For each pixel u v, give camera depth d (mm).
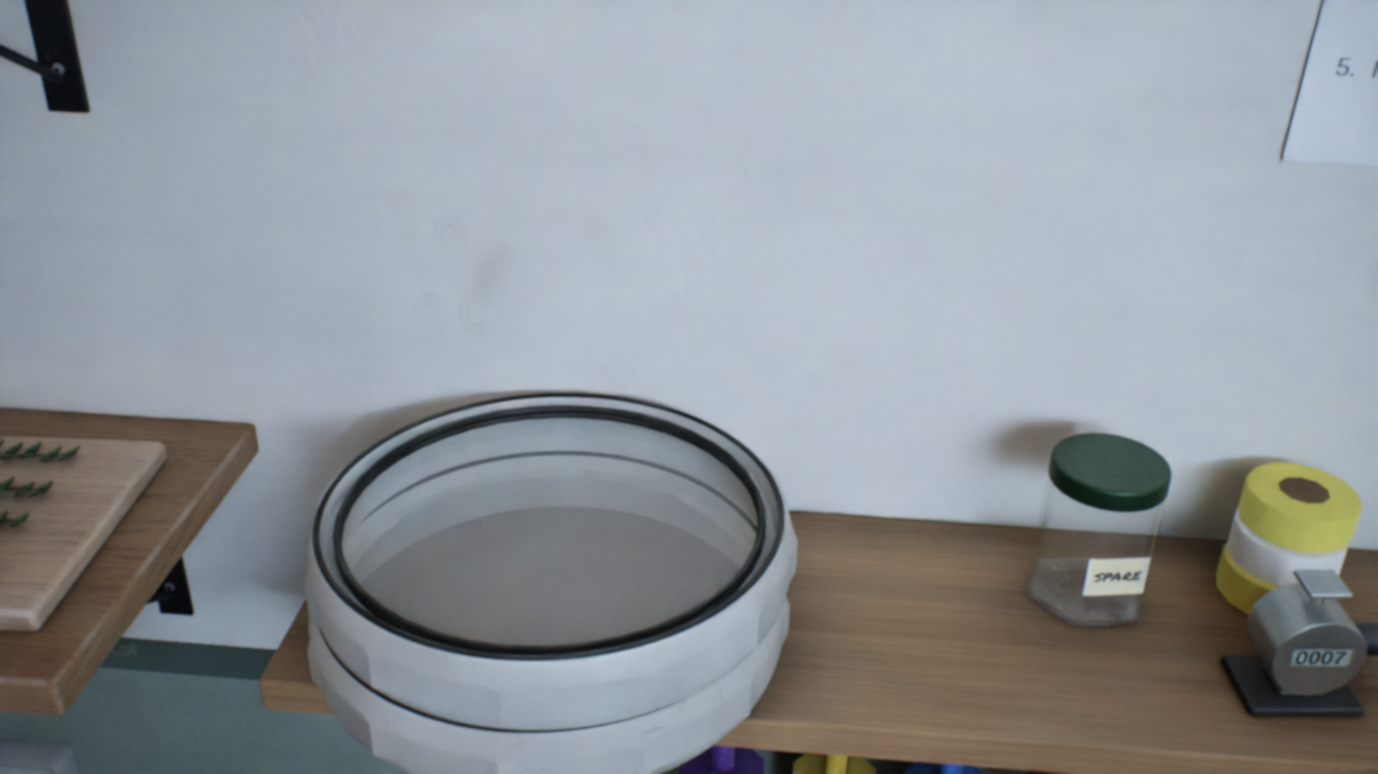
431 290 771
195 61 717
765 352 770
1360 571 771
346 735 950
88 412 835
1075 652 702
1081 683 680
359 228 756
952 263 732
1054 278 731
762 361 773
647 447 790
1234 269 719
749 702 639
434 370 797
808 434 794
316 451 833
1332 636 640
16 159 755
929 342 757
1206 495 789
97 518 702
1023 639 711
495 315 775
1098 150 694
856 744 653
